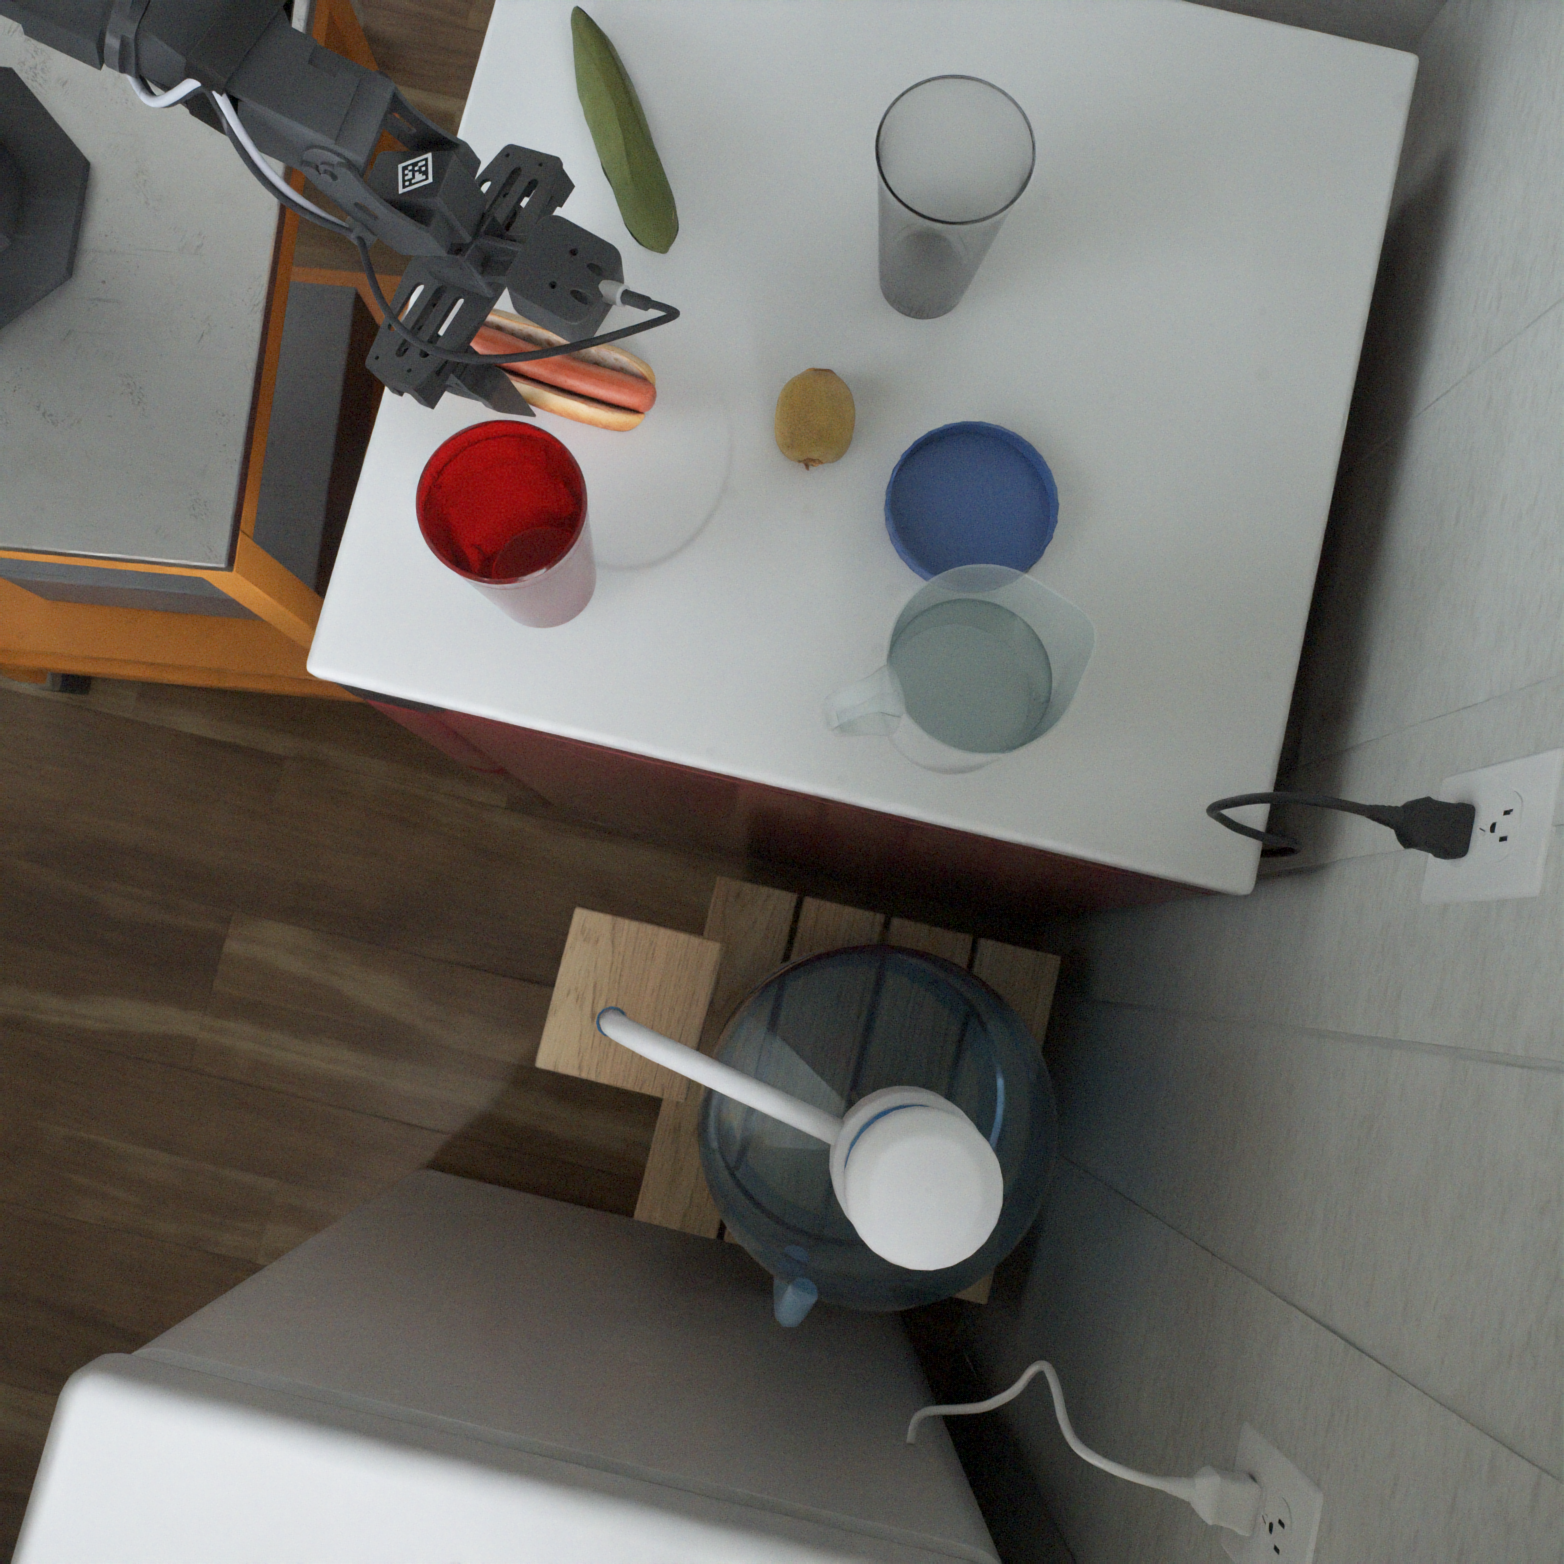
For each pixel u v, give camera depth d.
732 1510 0.851
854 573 0.884
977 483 0.890
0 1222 1.662
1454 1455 0.599
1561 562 0.690
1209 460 0.896
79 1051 1.686
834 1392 1.139
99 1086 1.681
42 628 1.522
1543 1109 0.595
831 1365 1.216
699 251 0.908
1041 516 0.888
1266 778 0.872
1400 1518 0.629
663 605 0.880
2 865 1.710
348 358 1.462
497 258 0.745
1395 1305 0.678
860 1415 1.096
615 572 0.882
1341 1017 0.816
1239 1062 0.961
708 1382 1.087
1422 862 0.761
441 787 1.728
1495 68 0.931
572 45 0.923
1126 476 0.894
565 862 1.719
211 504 0.989
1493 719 0.720
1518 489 0.754
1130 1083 1.205
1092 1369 1.120
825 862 1.437
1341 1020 0.815
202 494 0.990
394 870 1.716
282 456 1.443
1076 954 1.521
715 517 0.887
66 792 1.722
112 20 0.643
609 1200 1.673
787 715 0.873
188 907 1.707
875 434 0.895
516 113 0.917
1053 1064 1.505
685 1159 1.387
